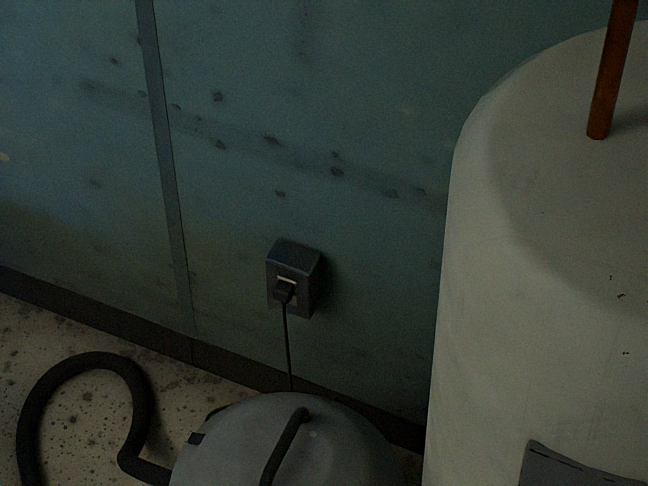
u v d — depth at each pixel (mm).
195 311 2608
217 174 2266
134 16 2069
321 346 2509
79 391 2745
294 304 2344
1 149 2488
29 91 2322
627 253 1393
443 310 1619
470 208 1464
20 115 2385
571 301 1377
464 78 1872
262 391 2716
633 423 1428
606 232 1408
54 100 2310
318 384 2609
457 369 1612
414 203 2106
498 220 1430
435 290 2241
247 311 2530
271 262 2287
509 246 1416
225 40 2021
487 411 1578
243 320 2558
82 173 2433
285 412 2176
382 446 2222
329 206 2200
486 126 1499
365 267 2277
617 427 1443
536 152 1469
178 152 2267
